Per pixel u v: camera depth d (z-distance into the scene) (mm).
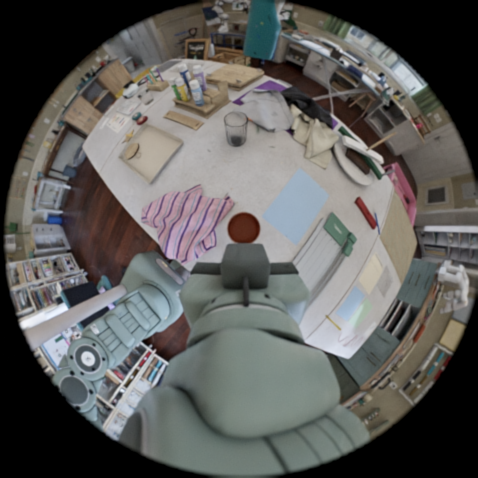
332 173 372
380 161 292
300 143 364
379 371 450
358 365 720
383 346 634
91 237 1186
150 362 1068
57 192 887
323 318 399
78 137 818
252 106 331
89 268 1207
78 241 1177
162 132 344
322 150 342
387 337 661
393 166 443
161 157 353
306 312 382
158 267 455
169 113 339
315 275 376
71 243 1170
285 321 53
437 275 405
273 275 100
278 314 56
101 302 267
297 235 379
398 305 847
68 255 998
